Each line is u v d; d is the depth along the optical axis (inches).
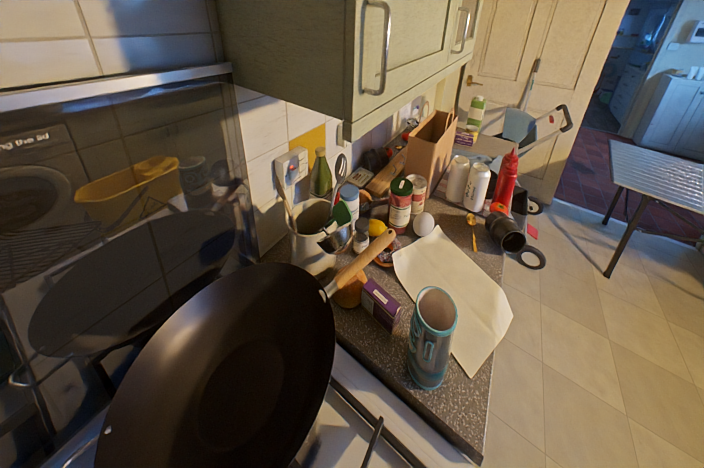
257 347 20.57
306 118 29.54
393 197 30.32
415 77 22.82
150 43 16.09
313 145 31.78
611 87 223.47
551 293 62.22
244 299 22.14
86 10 13.66
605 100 201.85
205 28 18.45
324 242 20.33
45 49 12.86
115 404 15.41
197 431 16.74
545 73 79.09
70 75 13.70
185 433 16.45
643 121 137.80
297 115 28.18
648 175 62.89
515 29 79.09
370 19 14.36
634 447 41.74
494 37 82.13
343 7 13.28
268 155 25.97
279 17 15.83
